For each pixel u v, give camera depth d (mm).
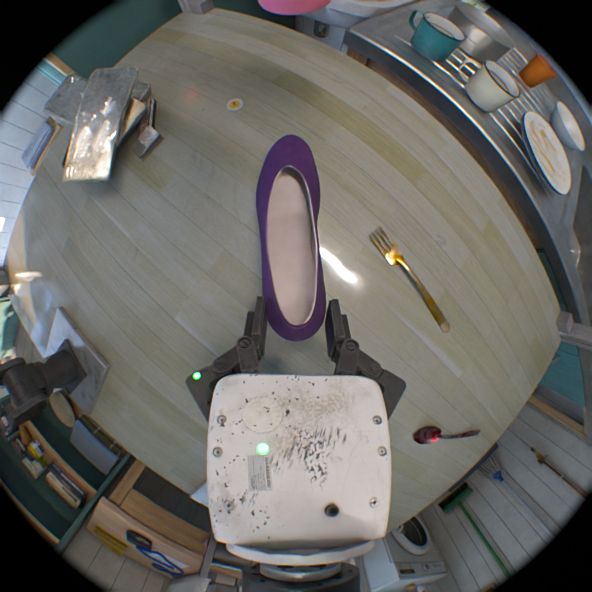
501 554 471
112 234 297
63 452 622
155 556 414
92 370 307
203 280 312
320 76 277
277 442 103
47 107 146
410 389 342
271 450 100
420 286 308
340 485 88
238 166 294
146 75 258
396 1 256
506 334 339
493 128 276
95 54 241
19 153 558
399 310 325
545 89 244
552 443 756
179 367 326
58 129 612
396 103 285
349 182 302
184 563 416
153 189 293
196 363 326
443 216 311
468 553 655
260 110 284
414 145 296
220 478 89
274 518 75
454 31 182
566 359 472
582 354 372
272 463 95
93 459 697
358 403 123
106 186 286
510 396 359
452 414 354
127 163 284
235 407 117
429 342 333
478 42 196
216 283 313
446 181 304
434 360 337
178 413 335
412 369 337
